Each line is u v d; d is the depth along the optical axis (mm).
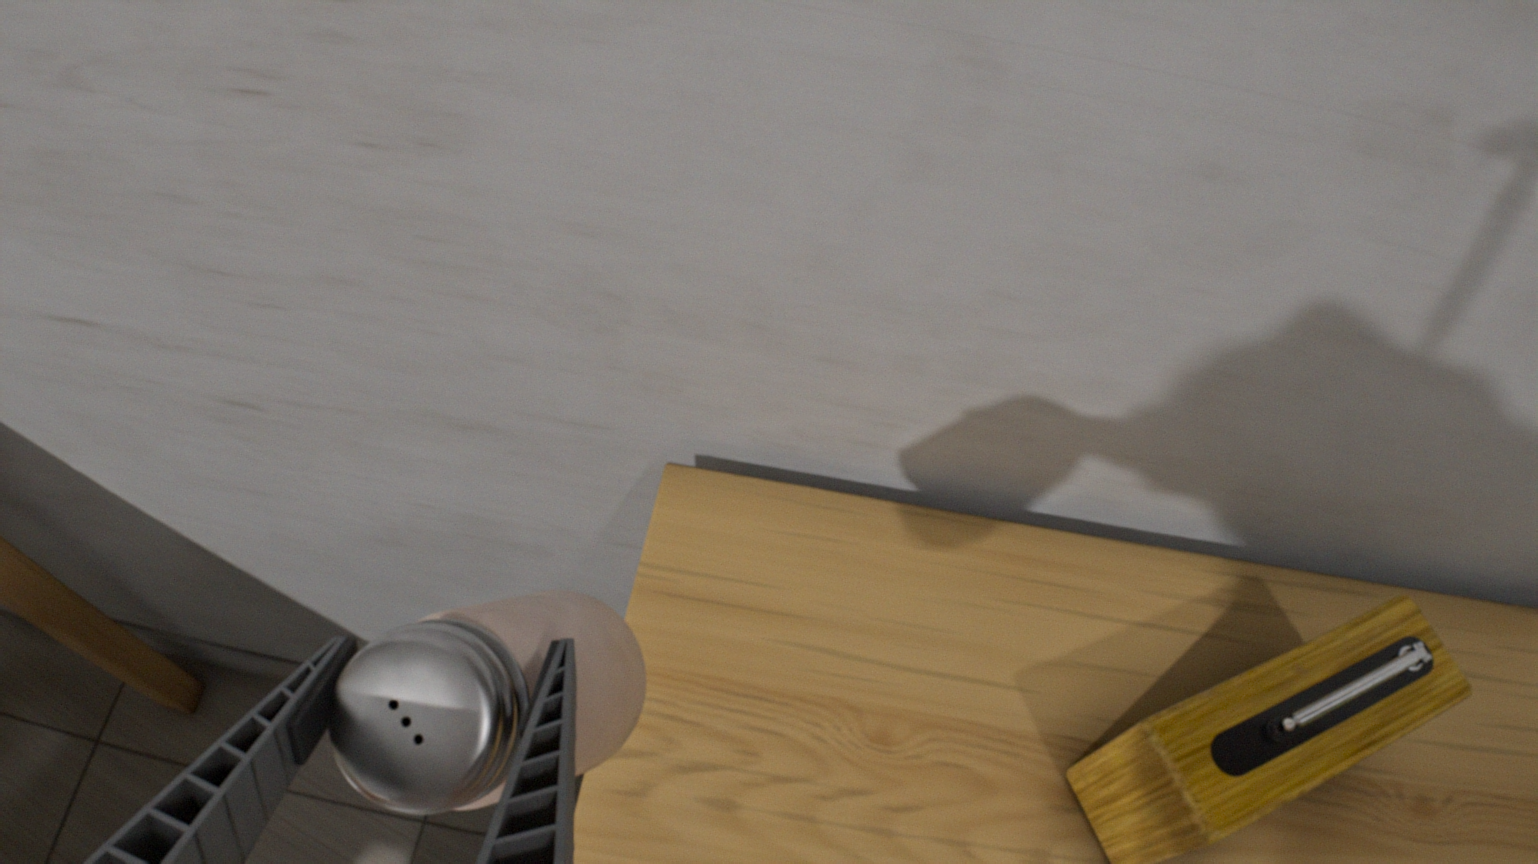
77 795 1042
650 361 457
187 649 1101
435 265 418
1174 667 464
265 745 161
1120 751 372
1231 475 464
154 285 464
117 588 970
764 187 350
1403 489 451
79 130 371
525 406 511
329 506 672
